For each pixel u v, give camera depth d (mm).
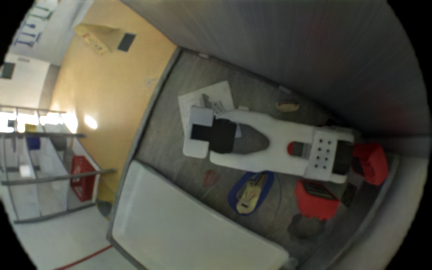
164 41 1556
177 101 482
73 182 1550
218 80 445
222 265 424
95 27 1535
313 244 349
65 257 771
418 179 121
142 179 514
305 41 167
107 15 1973
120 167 1692
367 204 249
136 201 523
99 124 1830
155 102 497
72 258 823
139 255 498
